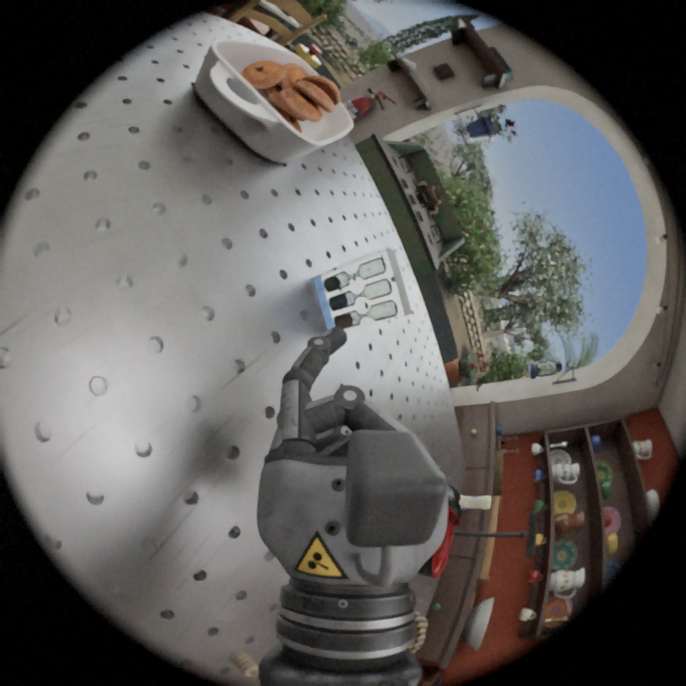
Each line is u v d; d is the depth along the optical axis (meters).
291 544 0.075
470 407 1.544
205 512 0.138
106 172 0.101
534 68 0.372
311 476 0.090
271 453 0.105
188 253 0.166
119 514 0.088
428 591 0.471
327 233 0.337
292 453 0.104
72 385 0.087
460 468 0.849
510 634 0.416
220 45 0.116
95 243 0.103
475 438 1.308
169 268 0.152
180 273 0.160
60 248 0.080
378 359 0.394
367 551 0.067
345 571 0.062
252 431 0.192
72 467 0.074
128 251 0.125
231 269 0.200
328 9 1.629
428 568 0.259
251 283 0.217
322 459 0.100
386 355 0.420
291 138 0.207
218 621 0.101
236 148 0.213
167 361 0.145
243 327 0.203
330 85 0.220
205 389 0.165
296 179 0.298
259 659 0.100
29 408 0.059
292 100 0.208
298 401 0.127
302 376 0.144
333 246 0.344
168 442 0.133
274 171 0.262
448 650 0.367
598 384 1.019
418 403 0.516
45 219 0.066
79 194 0.086
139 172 0.125
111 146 0.098
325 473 0.091
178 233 0.159
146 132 0.122
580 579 0.387
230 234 0.203
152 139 0.129
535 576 0.556
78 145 0.072
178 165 0.156
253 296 0.218
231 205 0.205
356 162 0.504
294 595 0.058
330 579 0.061
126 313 0.123
